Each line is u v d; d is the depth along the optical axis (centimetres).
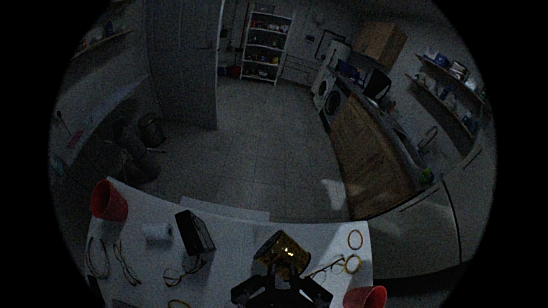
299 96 281.0
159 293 12.5
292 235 31.3
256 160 148.3
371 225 84.4
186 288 16.5
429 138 74.3
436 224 30.2
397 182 74.1
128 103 80.0
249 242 28.1
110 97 45.1
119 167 82.0
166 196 98.4
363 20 144.1
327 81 210.7
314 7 155.3
